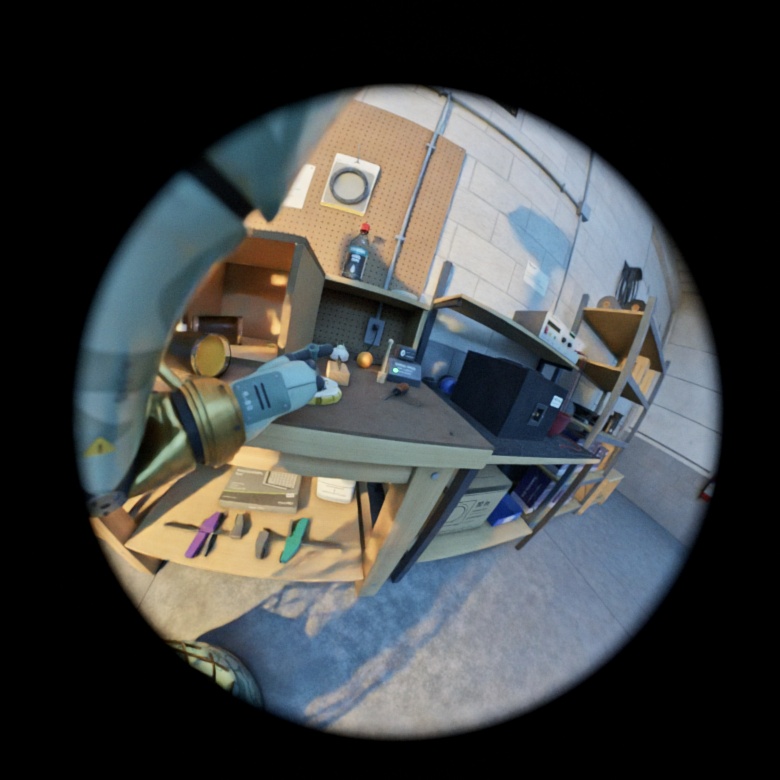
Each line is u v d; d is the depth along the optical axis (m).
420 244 0.682
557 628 0.537
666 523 1.394
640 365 0.830
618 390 0.689
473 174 0.564
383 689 0.331
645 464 1.905
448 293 0.827
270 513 0.630
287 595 0.535
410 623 0.561
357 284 0.559
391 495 0.425
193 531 0.429
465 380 0.705
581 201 0.637
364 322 0.790
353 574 0.533
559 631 0.522
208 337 0.207
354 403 0.307
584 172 0.556
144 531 0.331
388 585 0.698
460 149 0.481
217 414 0.088
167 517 0.413
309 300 0.405
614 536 1.202
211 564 0.379
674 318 1.477
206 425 0.083
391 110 0.368
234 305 0.446
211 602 0.391
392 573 0.756
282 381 0.137
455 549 0.763
